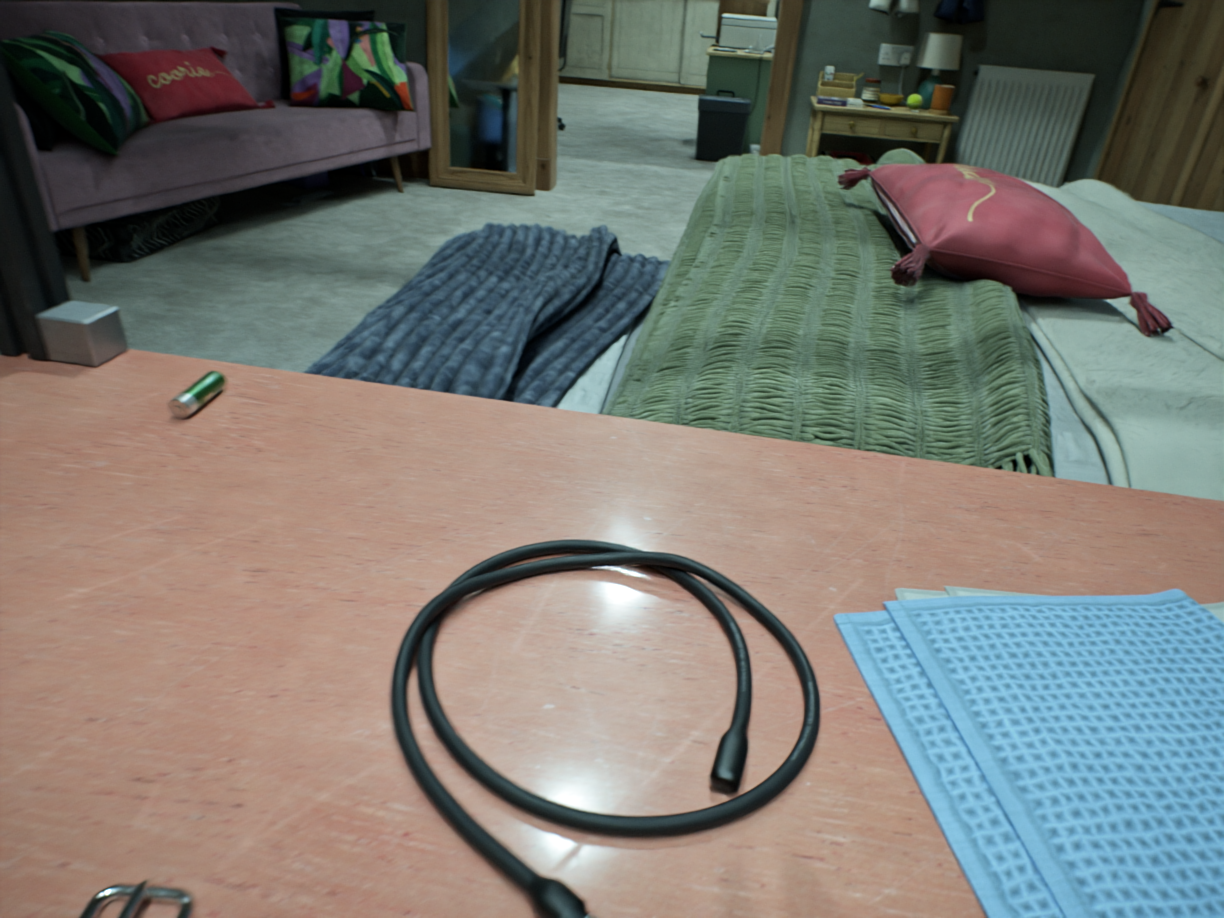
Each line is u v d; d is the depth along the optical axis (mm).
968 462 773
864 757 352
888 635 415
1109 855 306
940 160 3724
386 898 285
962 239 1081
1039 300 1167
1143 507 546
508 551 447
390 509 486
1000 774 338
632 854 306
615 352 1379
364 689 366
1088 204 1517
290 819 309
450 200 4044
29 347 618
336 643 389
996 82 3775
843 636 414
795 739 358
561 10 5483
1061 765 341
